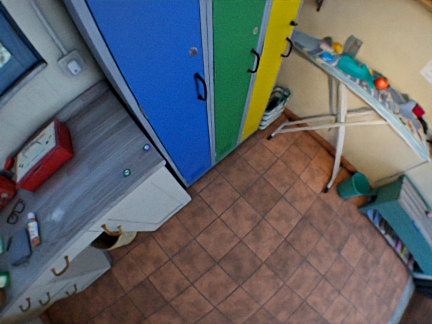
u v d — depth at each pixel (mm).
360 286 881
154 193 634
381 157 942
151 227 917
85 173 434
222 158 1322
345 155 1254
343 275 940
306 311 844
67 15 271
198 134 733
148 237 1076
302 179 1279
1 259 266
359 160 1148
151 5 208
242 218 1151
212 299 908
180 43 325
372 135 921
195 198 1207
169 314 847
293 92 1299
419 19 270
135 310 836
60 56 351
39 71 315
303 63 1024
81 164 447
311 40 714
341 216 1144
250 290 936
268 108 1579
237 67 551
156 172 515
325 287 913
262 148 1392
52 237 341
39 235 336
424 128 462
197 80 469
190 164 916
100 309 801
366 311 773
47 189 404
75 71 399
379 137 878
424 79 423
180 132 618
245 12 356
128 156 461
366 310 777
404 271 867
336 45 622
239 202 1200
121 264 976
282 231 1110
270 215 1161
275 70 780
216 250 1055
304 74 1087
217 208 1179
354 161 1202
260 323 826
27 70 309
